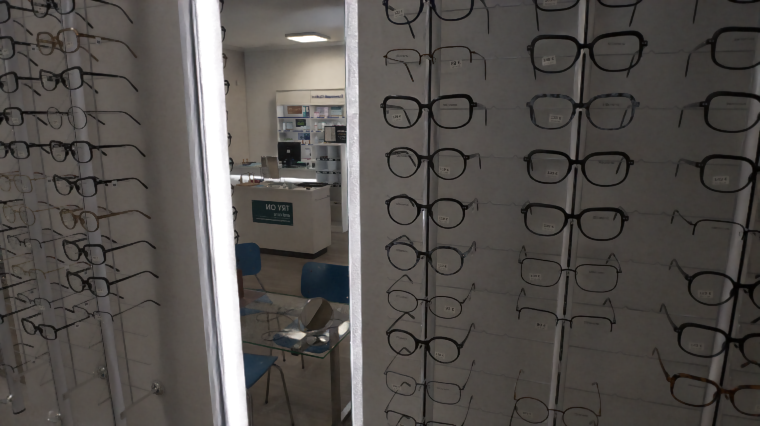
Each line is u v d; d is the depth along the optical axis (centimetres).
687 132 72.6
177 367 124.2
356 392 115.6
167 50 105.8
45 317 118.4
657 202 76.0
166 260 118.2
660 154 74.5
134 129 113.9
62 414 124.0
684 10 69.6
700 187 73.3
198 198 115.5
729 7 67.5
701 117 71.5
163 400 128.9
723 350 61.6
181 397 125.9
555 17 76.3
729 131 57.1
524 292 82.8
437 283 92.7
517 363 89.8
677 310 77.8
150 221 117.7
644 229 77.4
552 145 80.2
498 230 86.3
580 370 85.7
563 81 77.7
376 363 101.3
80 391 142.4
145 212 117.7
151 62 108.1
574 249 68.5
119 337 130.6
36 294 141.3
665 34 71.1
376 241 95.8
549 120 64.4
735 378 76.5
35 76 123.4
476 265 89.1
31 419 172.5
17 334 149.3
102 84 115.0
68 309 131.7
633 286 79.7
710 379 65.8
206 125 116.8
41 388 150.2
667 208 75.6
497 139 83.3
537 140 80.9
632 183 76.8
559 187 81.1
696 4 65.2
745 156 59.3
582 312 83.6
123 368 132.6
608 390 84.5
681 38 70.5
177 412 127.7
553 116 64.0
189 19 108.3
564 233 68.9
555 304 85.1
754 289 59.0
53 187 129.0
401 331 78.5
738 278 61.5
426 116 72.6
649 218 76.8
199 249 114.5
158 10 104.6
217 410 127.3
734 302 62.1
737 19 67.4
